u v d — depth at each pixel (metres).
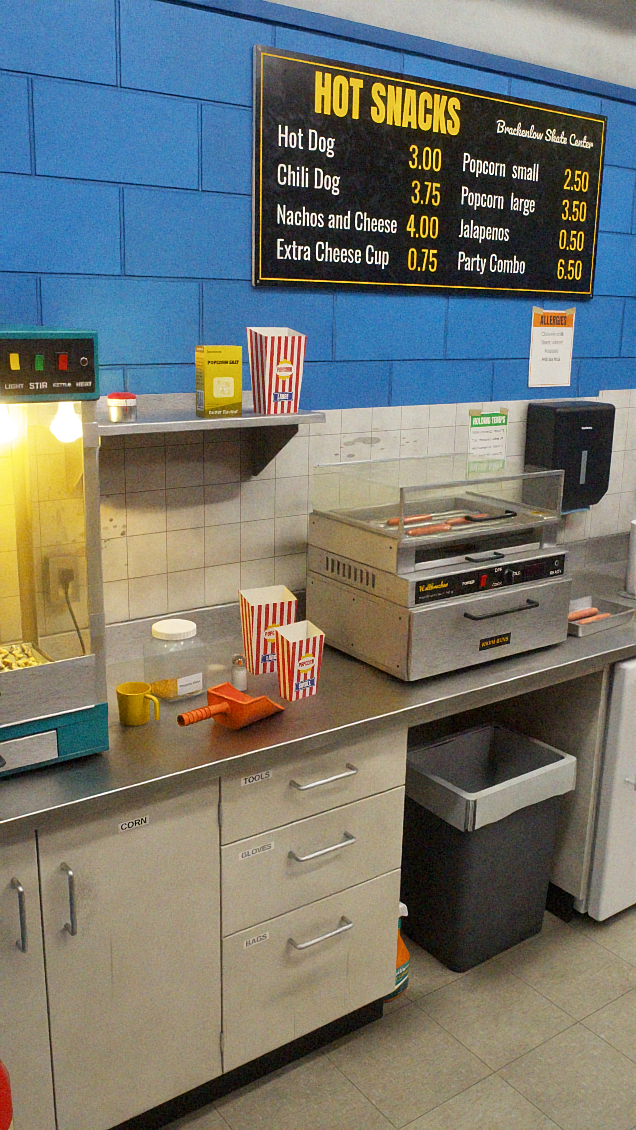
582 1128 2.194
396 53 2.575
